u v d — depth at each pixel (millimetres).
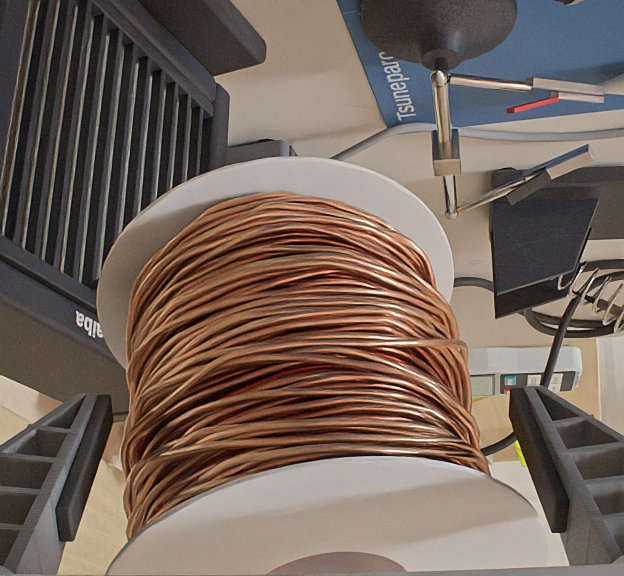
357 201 180
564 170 478
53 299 362
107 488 816
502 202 638
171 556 138
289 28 507
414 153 617
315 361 149
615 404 2425
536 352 1062
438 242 189
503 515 142
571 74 535
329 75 544
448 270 194
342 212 175
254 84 552
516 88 414
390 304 160
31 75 375
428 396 154
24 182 358
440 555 147
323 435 139
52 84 385
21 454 138
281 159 172
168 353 160
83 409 153
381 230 175
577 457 138
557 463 137
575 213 629
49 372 405
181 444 144
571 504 129
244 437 141
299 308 155
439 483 135
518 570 88
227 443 140
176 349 159
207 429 143
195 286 166
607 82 525
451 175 460
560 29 500
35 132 381
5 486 130
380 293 164
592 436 146
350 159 624
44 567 123
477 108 567
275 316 153
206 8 464
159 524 132
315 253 166
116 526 824
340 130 594
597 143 602
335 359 149
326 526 138
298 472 129
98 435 149
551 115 572
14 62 360
